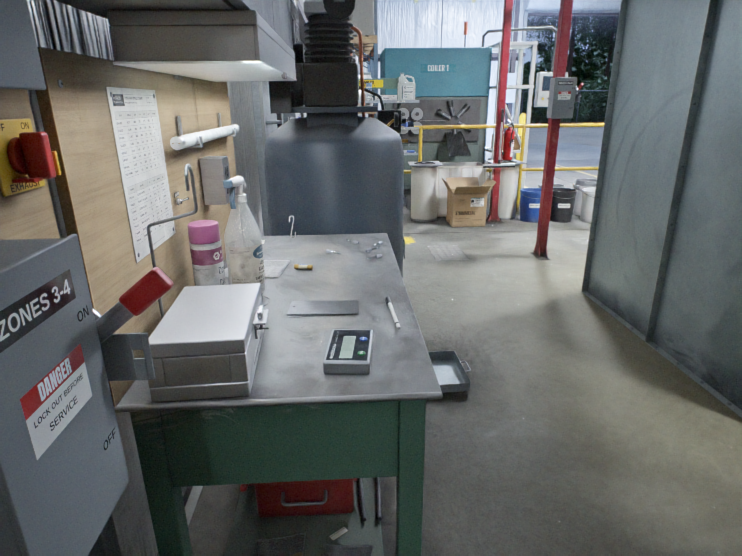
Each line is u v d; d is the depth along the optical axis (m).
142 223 0.881
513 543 1.601
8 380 0.393
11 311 0.398
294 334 0.997
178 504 0.879
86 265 0.690
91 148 0.713
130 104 0.845
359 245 1.613
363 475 0.868
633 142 3.052
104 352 0.571
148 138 0.919
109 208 0.762
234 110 2.771
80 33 1.148
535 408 2.303
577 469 1.919
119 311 0.539
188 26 0.766
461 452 2.019
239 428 0.822
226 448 0.834
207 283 1.063
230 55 0.783
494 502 1.766
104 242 0.743
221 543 1.613
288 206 2.016
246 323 0.806
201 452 0.833
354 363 0.839
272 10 1.050
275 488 1.419
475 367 2.664
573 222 5.801
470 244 4.955
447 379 2.547
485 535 1.632
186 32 0.768
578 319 3.233
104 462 0.541
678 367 2.635
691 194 2.555
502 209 5.929
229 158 1.576
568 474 1.894
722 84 2.325
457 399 2.379
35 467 0.423
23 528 0.405
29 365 0.419
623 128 3.156
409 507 0.888
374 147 1.953
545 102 7.012
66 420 0.471
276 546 1.351
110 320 0.542
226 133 1.375
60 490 0.458
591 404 2.328
